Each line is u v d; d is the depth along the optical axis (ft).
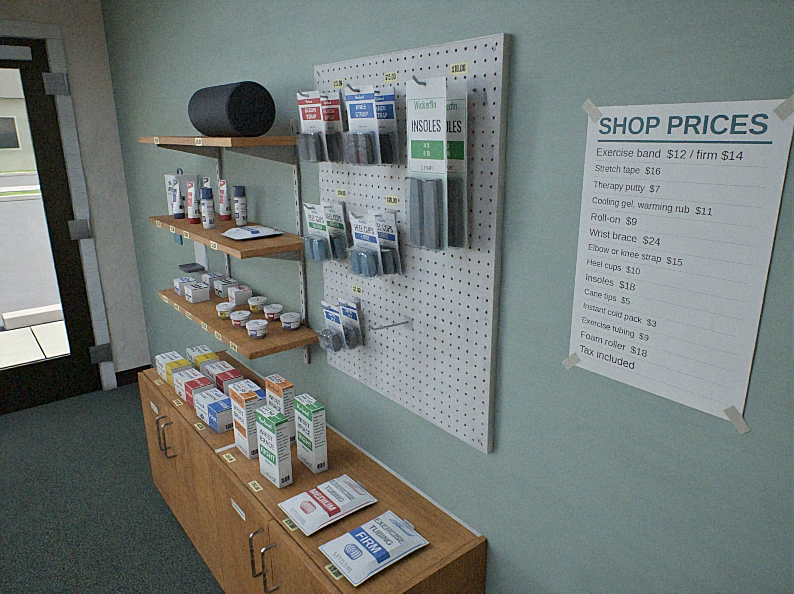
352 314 5.103
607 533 3.524
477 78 3.603
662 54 2.754
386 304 4.828
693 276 2.820
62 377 11.149
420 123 3.675
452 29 3.780
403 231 4.469
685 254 2.831
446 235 3.712
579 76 3.118
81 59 10.227
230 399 6.206
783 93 2.397
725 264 2.692
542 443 3.812
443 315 4.273
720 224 2.677
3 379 10.533
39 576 6.814
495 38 3.437
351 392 5.688
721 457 2.881
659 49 2.761
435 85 3.495
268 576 4.902
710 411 2.874
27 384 10.796
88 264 10.967
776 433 2.657
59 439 9.846
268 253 5.285
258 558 5.026
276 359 6.981
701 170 2.701
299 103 4.801
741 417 2.758
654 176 2.883
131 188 10.851
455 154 3.736
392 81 4.248
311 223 5.039
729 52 2.527
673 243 2.868
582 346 3.411
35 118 9.990
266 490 5.053
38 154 10.124
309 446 5.269
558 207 3.377
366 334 5.158
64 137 10.280
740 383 2.735
